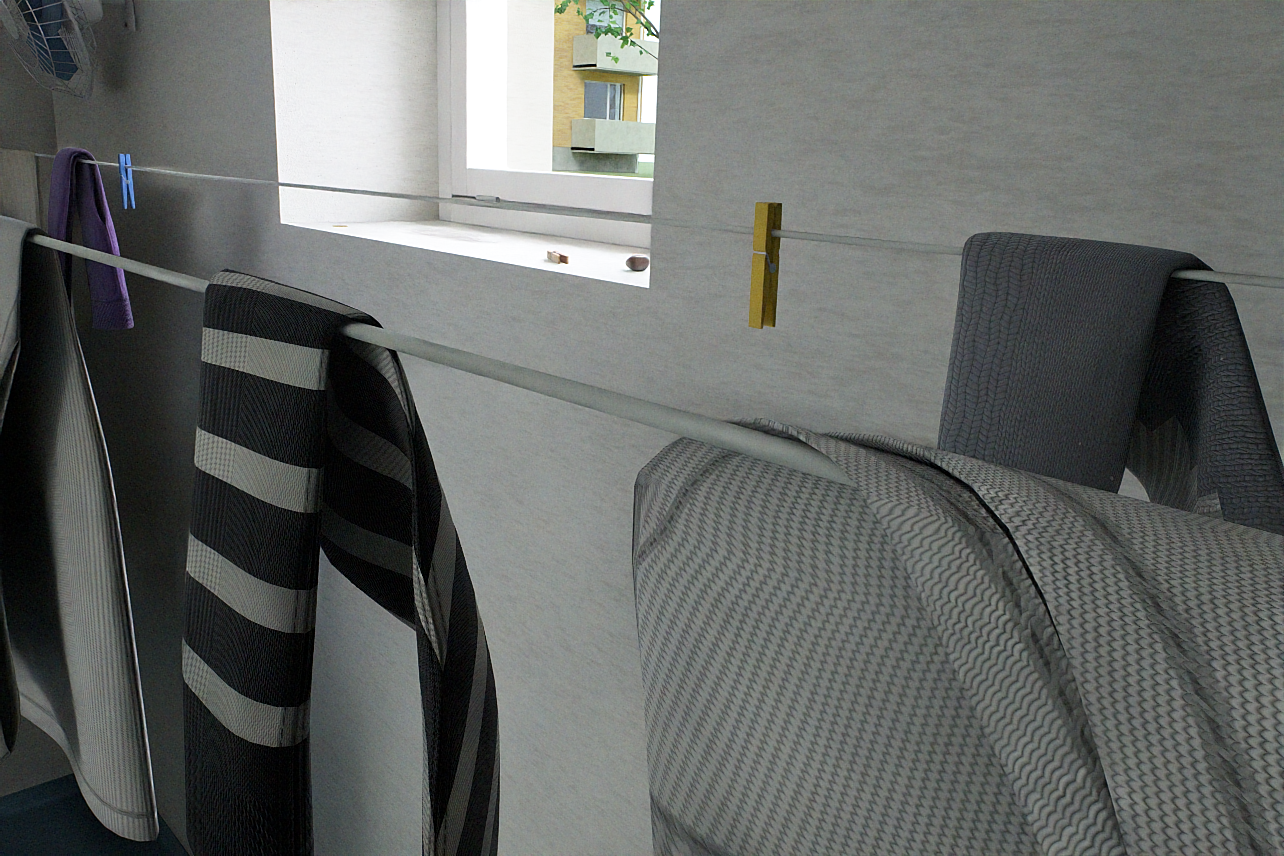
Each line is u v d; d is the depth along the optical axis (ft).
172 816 8.963
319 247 5.386
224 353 0.943
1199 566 0.351
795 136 3.041
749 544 0.544
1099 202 2.424
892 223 2.842
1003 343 1.578
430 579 0.787
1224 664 0.336
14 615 2.072
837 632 0.504
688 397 3.528
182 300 6.979
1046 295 1.539
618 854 4.206
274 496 0.852
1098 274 1.489
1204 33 2.211
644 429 3.717
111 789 1.740
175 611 8.071
